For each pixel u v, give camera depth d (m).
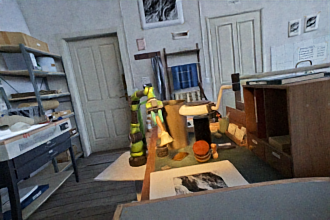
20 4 3.299
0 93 2.597
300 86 0.679
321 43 3.569
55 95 2.992
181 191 0.742
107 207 2.014
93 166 3.164
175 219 0.411
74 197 2.315
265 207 0.412
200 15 3.402
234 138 1.209
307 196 0.437
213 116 1.687
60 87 3.498
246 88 1.035
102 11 3.344
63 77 3.475
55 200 2.332
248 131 1.071
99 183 2.555
